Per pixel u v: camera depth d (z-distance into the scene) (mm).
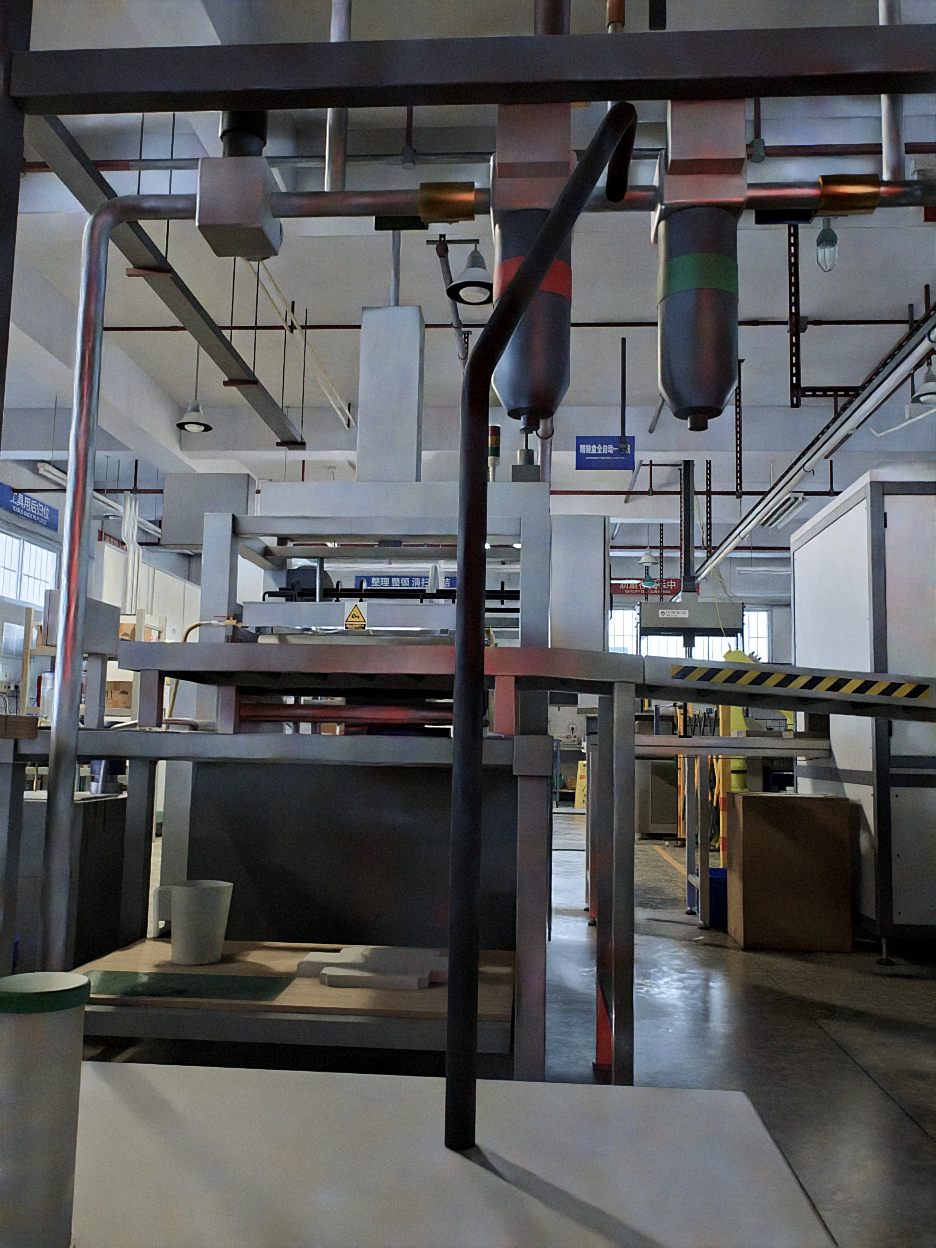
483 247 6255
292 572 4437
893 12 898
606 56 827
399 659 2138
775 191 886
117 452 9451
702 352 852
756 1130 610
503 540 4397
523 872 2101
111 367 7846
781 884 4164
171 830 3837
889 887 3913
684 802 8252
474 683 600
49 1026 431
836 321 7149
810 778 4945
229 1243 460
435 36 4397
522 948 2085
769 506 6728
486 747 2125
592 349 7823
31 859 2869
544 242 677
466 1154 565
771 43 818
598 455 7531
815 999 3327
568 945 4141
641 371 8258
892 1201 1839
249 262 6090
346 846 3485
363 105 865
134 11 3700
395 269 4524
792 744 4631
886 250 6184
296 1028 2159
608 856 2618
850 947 4118
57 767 876
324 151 5072
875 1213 1790
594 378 8437
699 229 865
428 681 2702
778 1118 2243
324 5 4227
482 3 4196
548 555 3544
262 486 4375
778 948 4138
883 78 816
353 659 2145
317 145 5078
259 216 898
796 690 2072
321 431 9289
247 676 2739
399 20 4305
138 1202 498
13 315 6389
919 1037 2908
